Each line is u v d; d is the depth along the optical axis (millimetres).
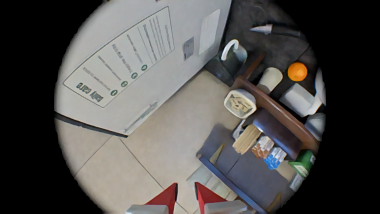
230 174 559
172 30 246
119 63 204
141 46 216
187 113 668
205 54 453
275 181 539
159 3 180
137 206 72
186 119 656
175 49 299
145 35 206
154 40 229
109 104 249
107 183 538
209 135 626
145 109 385
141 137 623
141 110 370
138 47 212
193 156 590
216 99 697
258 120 356
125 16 156
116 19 149
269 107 352
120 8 141
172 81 399
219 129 636
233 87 413
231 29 432
